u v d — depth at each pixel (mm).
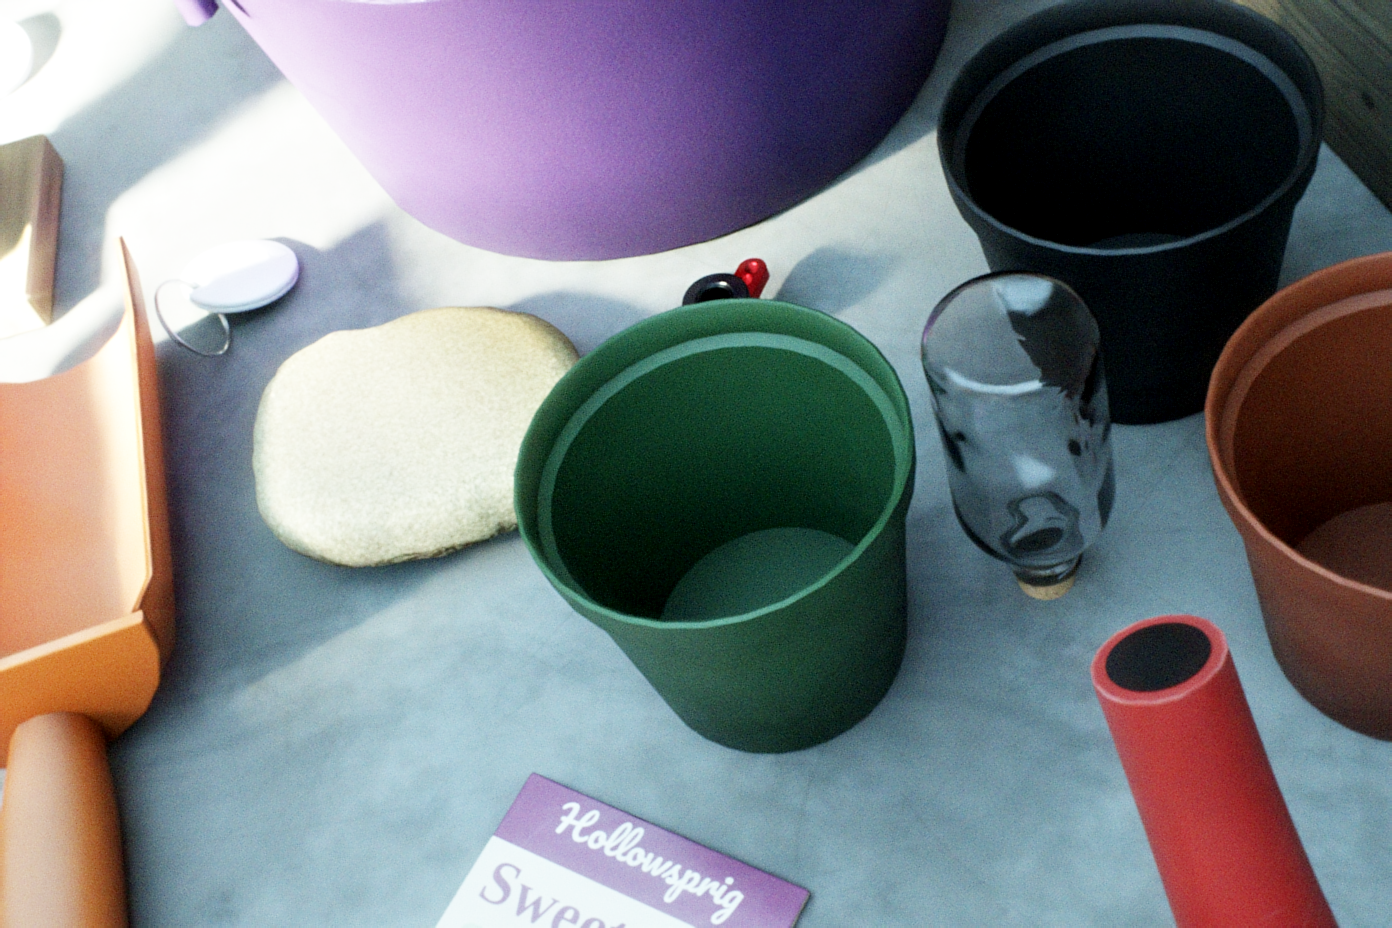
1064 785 452
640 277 588
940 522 506
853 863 452
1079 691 466
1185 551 483
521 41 496
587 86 513
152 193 669
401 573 538
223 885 488
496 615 521
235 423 589
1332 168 551
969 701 471
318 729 511
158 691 532
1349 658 407
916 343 546
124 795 513
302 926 476
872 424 450
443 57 505
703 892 453
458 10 485
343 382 548
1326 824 431
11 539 570
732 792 471
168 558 509
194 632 542
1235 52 485
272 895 483
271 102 685
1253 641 464
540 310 589
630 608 482
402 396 540
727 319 460
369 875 480
